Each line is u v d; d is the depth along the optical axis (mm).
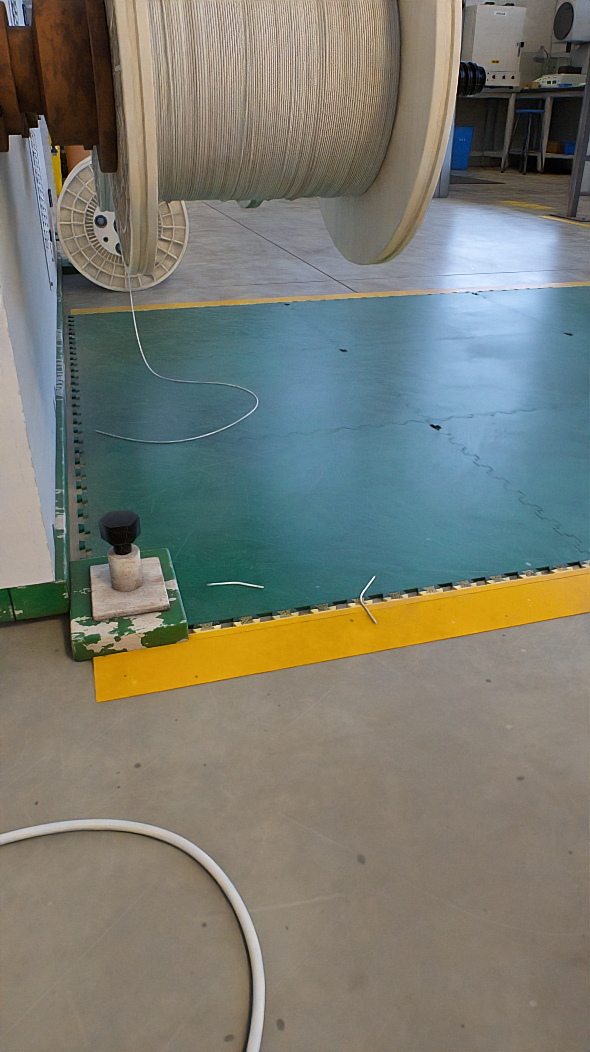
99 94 680
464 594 859
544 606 843
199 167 734
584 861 555
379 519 1018
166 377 1563
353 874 545
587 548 953
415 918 515
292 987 473
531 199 5210
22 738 662
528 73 8403
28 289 967
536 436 1287
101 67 668
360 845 567
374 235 831
